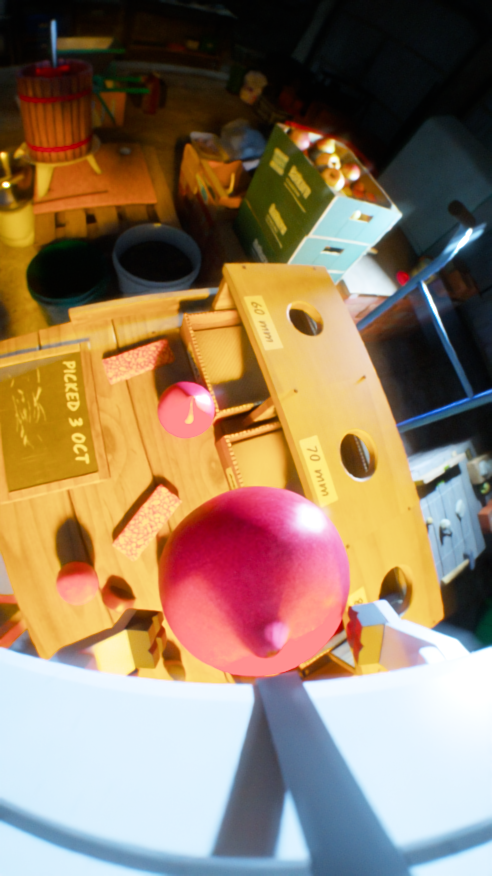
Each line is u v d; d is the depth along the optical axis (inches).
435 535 43.47
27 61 57.86
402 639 3.02
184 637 3.82
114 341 18.70
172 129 68.13
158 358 18.86
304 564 3.59
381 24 50.19
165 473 18.26
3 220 40.32
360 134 69.02
